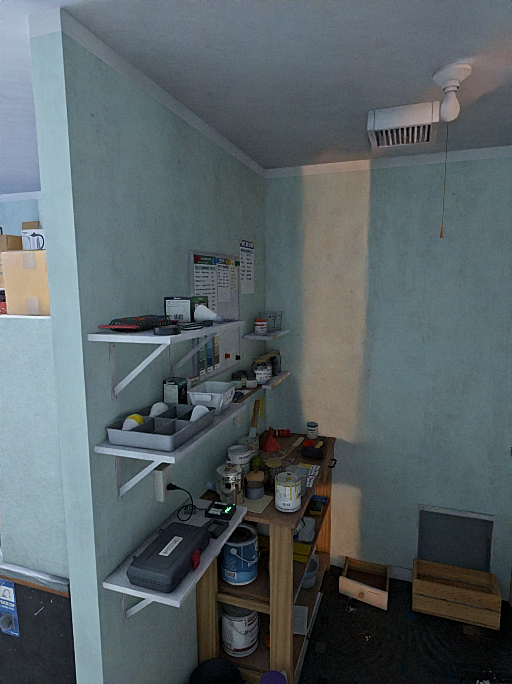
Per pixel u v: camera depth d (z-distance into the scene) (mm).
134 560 1293
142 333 1186
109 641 1331
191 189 1710
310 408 2654
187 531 1441
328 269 2506
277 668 1795
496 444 2339
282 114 1722
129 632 1429
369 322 2470
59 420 1227
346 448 2614
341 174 2412
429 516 2466
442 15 1094
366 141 2058
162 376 1559
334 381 2583
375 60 1311
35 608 1387
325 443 2510
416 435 2469
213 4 1044
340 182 2420
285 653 1773
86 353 1183
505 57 1301
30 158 2302
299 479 1789
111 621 1336
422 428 2453
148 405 1481
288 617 1746
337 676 1971
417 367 2418
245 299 2327
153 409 1410
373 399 2521
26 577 1356
